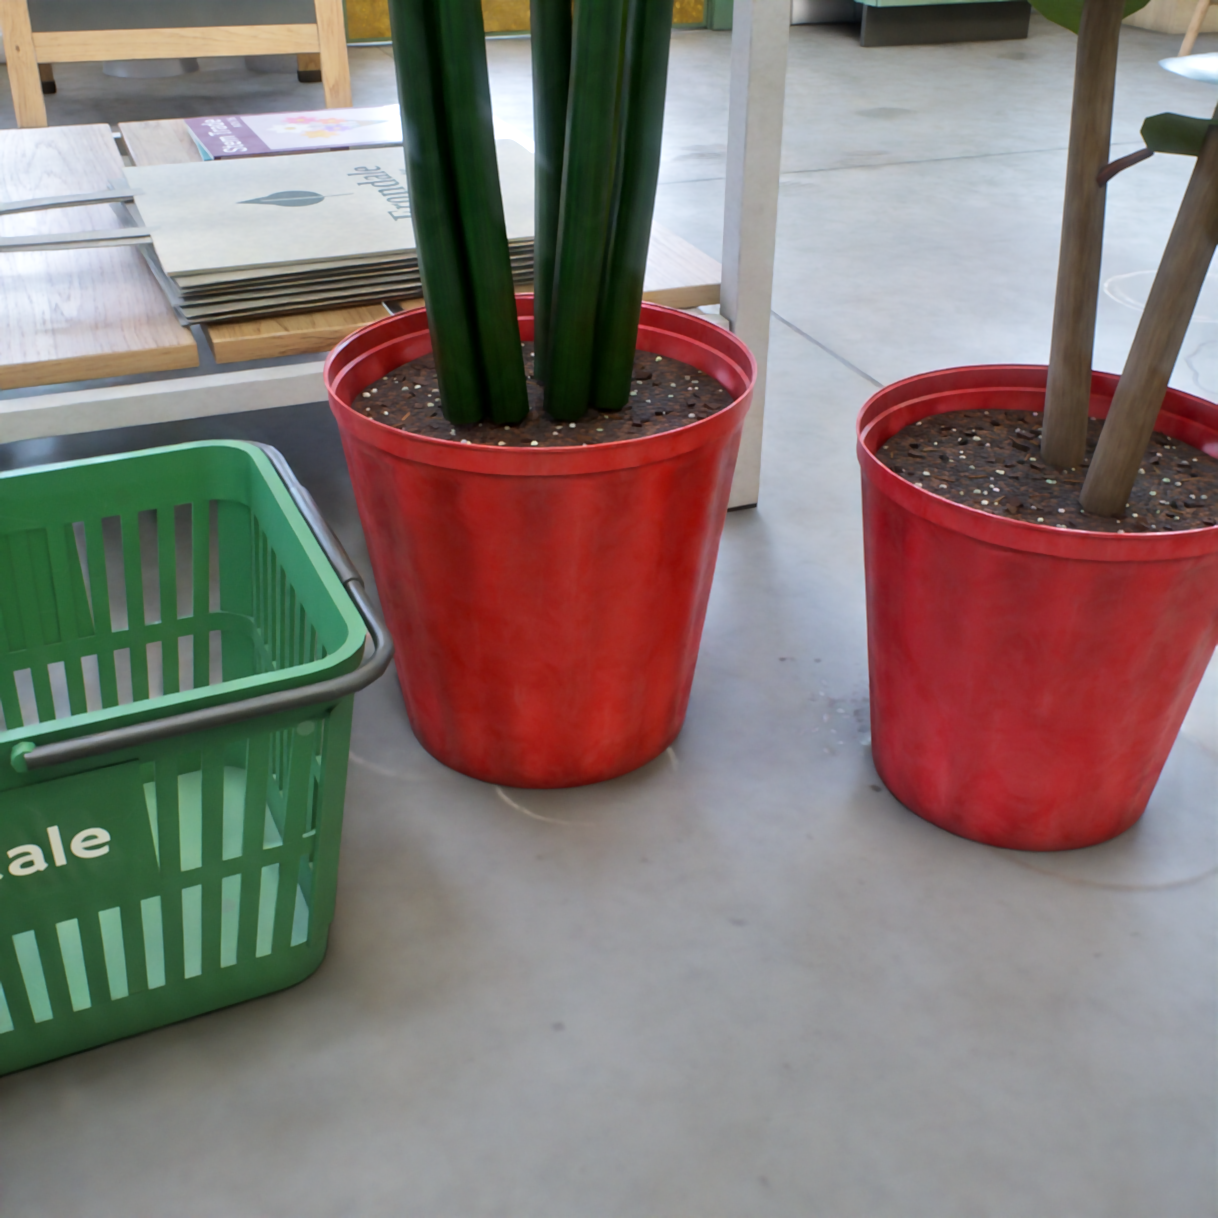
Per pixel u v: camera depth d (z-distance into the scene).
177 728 0.624
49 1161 0.680
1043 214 2.210
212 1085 0.721
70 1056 0.736
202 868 0.698
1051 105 2.966
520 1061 0.737
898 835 0.900
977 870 0.872
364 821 0.905
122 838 0.665
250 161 1.408
